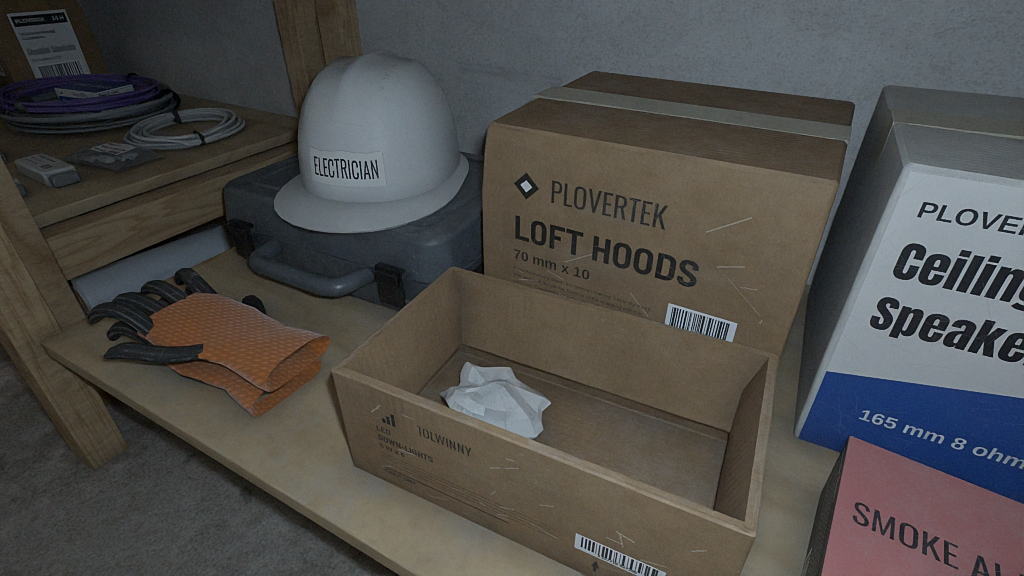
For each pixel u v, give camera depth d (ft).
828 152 1.397
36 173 2.471
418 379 1.608
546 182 1.620
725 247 1.427
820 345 1.536
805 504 1.415
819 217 1.276
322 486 1.451
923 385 1.343
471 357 1.877
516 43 2.600
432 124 2.102
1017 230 1.103
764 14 2.054
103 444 2.258
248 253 2.293
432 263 1.907
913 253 1.211
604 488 1.068
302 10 2.908
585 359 1.620
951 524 1.118
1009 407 1.275
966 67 1.842
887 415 1.424
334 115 1.941
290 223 1.974
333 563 1.935
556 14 2.440
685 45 2.239
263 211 2.193
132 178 2.574
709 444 1.561
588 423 1.625
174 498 2.154
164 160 2.783
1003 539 1.091
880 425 1.447
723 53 2.185
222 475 2.247
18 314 1.877
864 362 1.384
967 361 1.269
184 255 3.294
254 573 1.902
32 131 3.064
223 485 2.206
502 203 1.738
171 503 2.135
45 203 2.328
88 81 3.478
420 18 2.793
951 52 1.843
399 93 1.993
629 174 1.474
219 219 4.277
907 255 1.219
